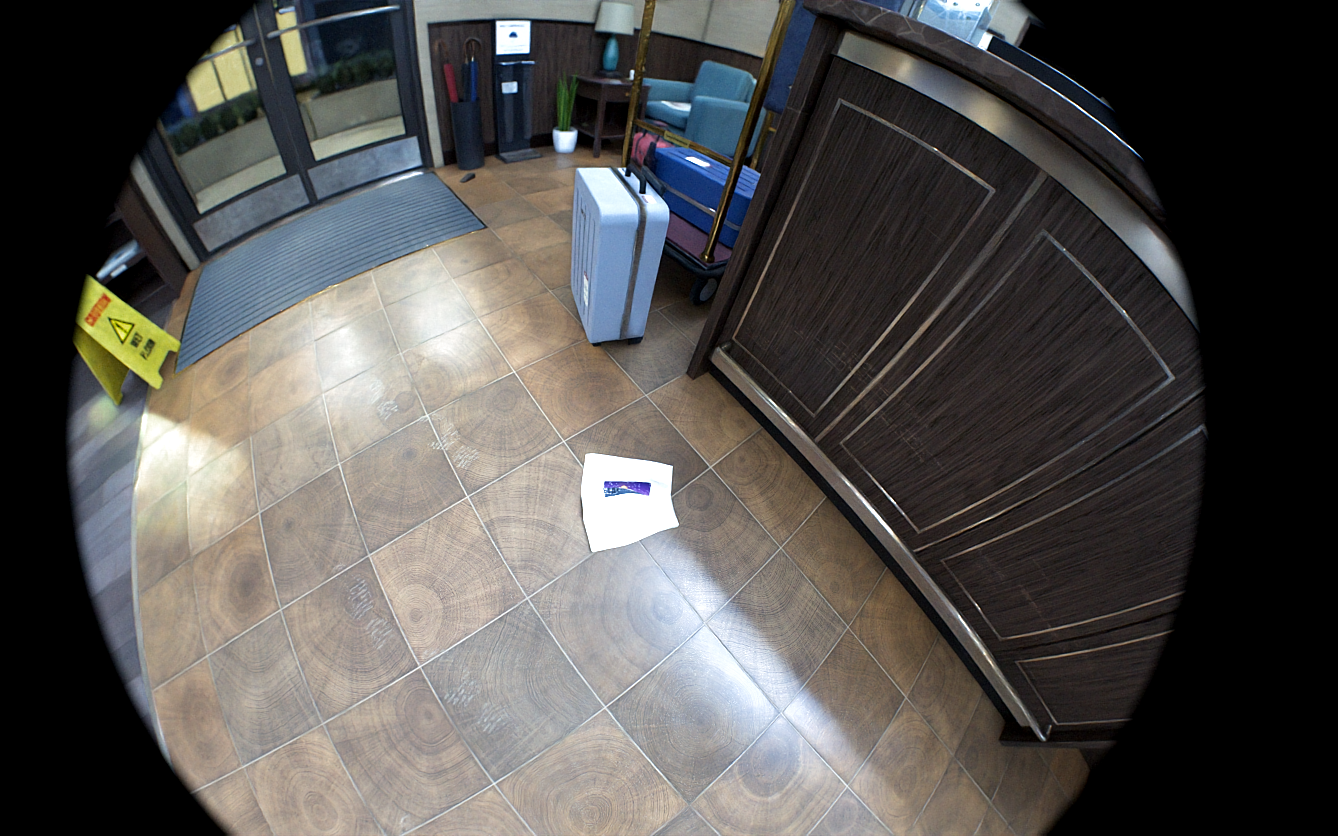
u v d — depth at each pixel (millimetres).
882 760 660
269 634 602
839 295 717
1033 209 330
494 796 549
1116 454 336
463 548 844
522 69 1763
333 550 762
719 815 583
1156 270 198
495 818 521
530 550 873
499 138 2095
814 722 720
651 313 1417
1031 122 260
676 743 674
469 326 1241
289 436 893
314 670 596
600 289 1020
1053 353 396
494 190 1880
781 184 686
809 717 727
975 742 670
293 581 690
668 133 1022
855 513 1013
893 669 806
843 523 1046
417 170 2001
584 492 972
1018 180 326
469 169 2033
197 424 822
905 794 600
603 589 851
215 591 600
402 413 1012
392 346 1143
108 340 583
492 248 1528
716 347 1131
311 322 1150
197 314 1073
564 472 1002
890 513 854
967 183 397
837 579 943
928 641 857
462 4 1243
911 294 583
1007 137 302
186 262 1179
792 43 989
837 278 701
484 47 1547
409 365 1110
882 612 900
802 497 1075
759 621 856
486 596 793
